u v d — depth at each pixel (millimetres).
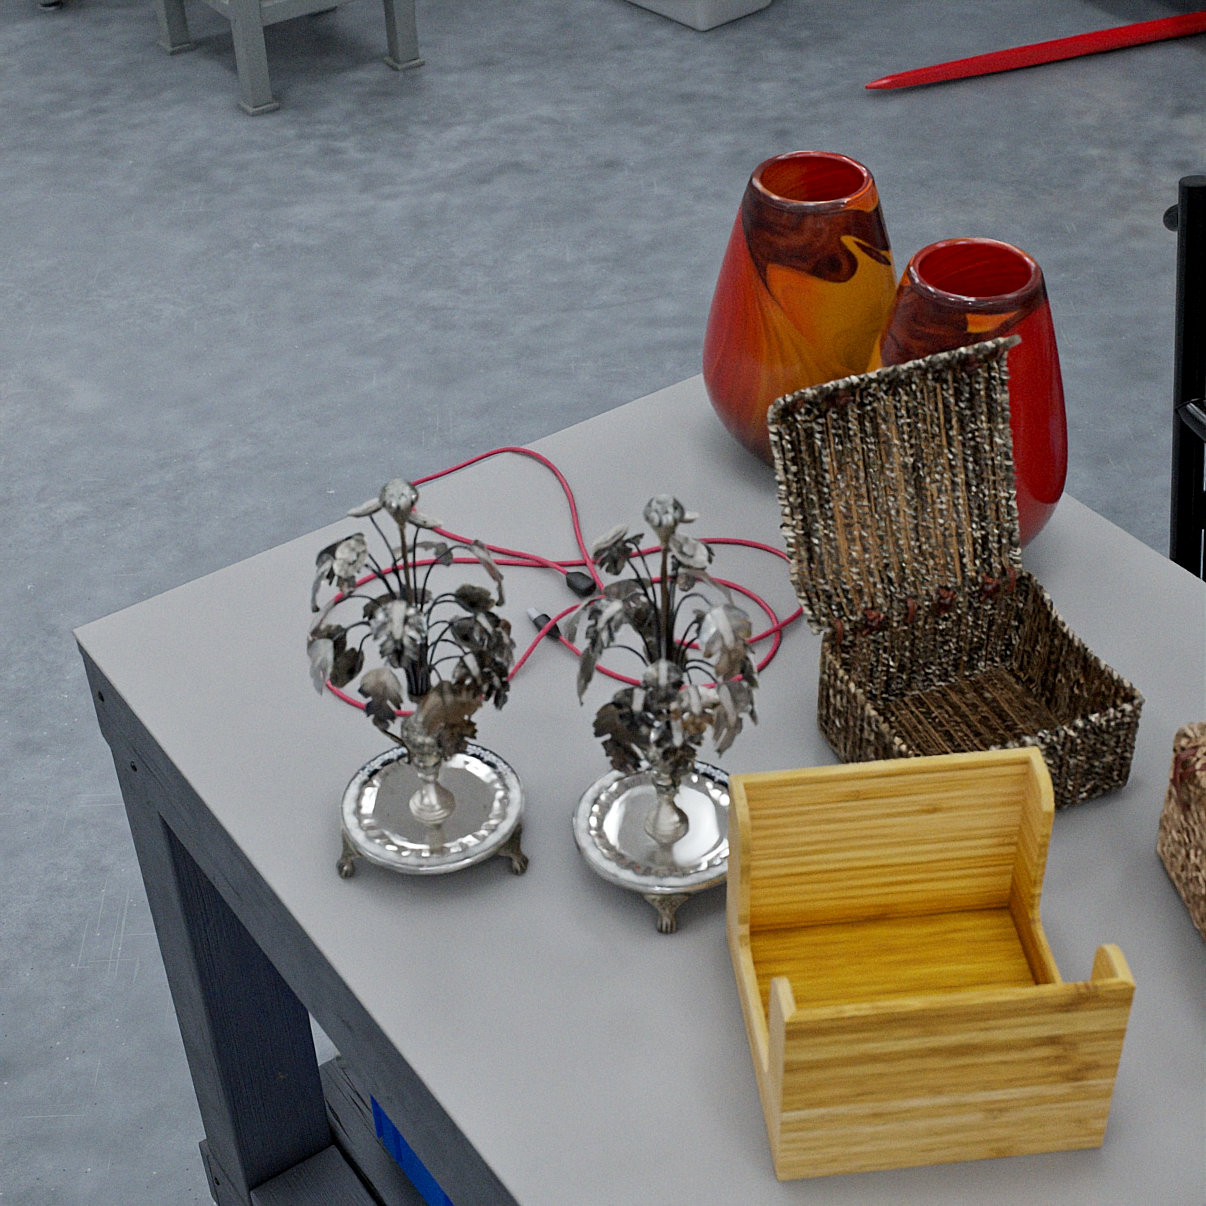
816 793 1143
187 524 3060
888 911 1212
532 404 3295
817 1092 1034
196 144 4097
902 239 3695
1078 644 1318
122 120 4197
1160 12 4478
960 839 1179
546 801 1315
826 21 4494
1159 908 1225
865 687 1367
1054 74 4238
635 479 1599
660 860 1232
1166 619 1442
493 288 3598
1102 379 3303
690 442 1638
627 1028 1165
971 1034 1018
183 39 4461
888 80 4159
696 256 3668
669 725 1140
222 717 1389
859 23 4480
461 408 3292
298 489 3124
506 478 1605
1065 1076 1048
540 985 1192
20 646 2841
